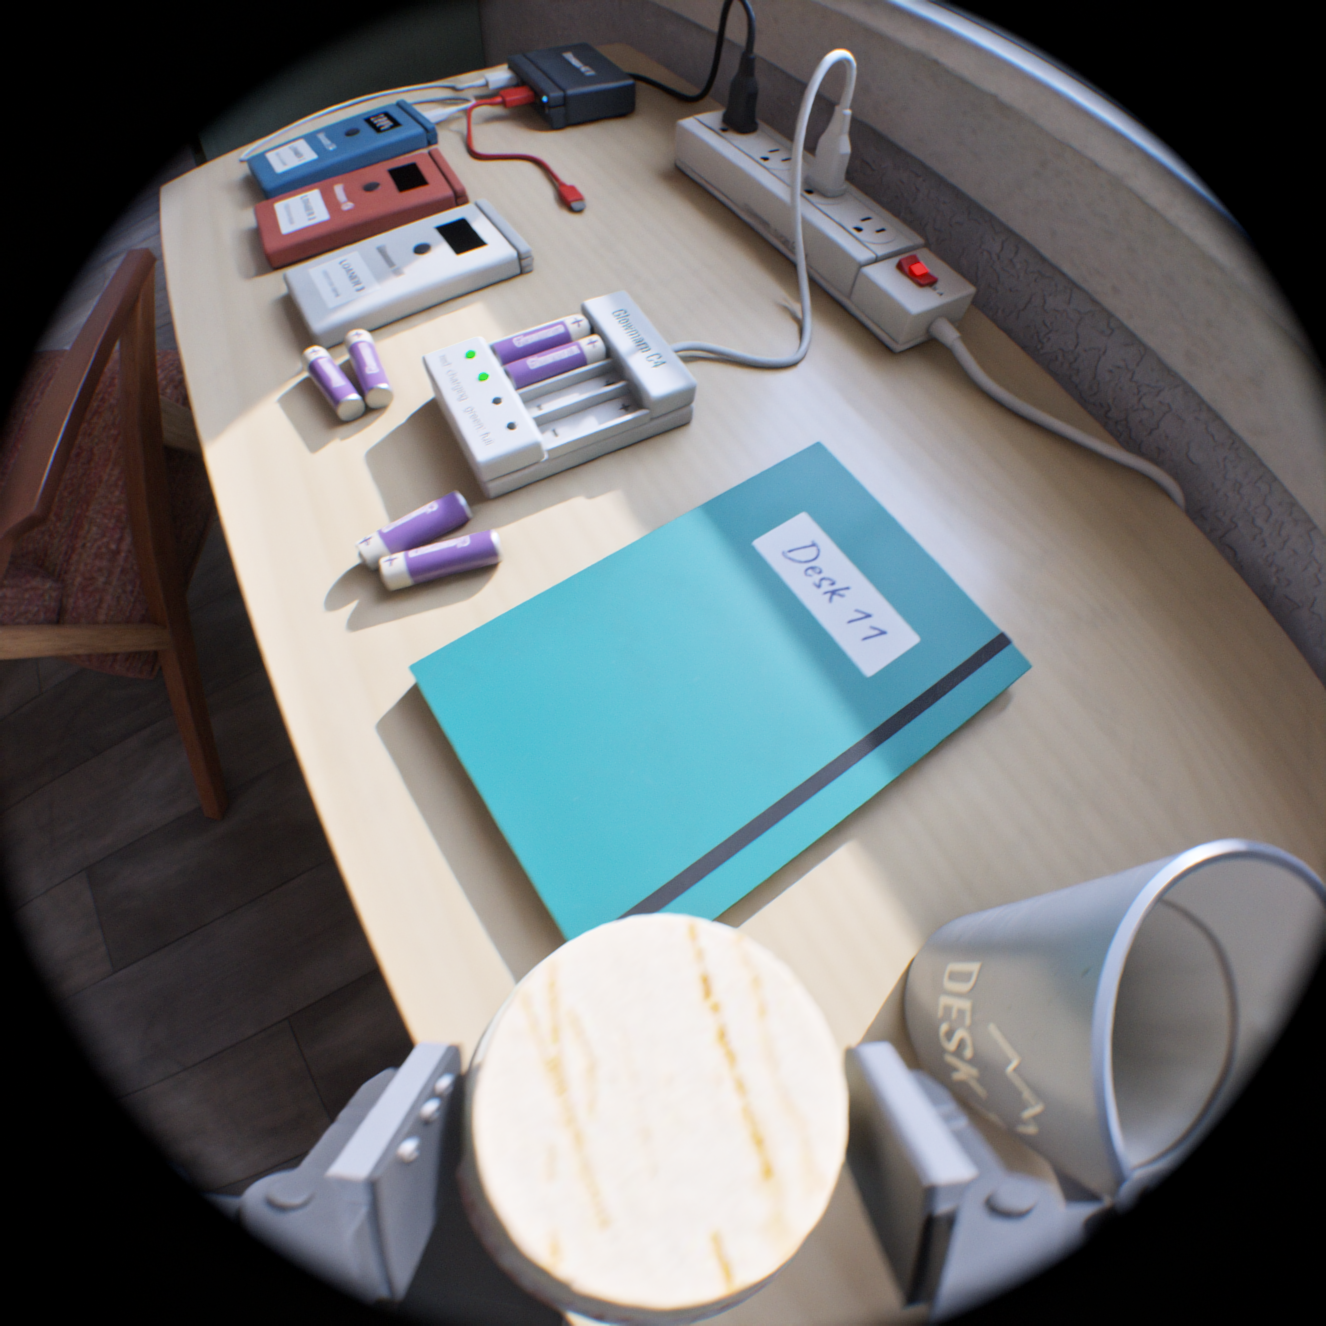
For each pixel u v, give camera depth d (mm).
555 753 224
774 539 266
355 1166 67
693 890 208
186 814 909
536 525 277
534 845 211
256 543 266
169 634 742
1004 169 313
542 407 290
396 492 281
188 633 776
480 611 259
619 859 210
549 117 410
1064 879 227
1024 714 254
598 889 206
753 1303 168
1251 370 254
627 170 399
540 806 216
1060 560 287
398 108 406
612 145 413
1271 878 119
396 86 801
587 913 203
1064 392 335
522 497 283
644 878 208
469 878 217
